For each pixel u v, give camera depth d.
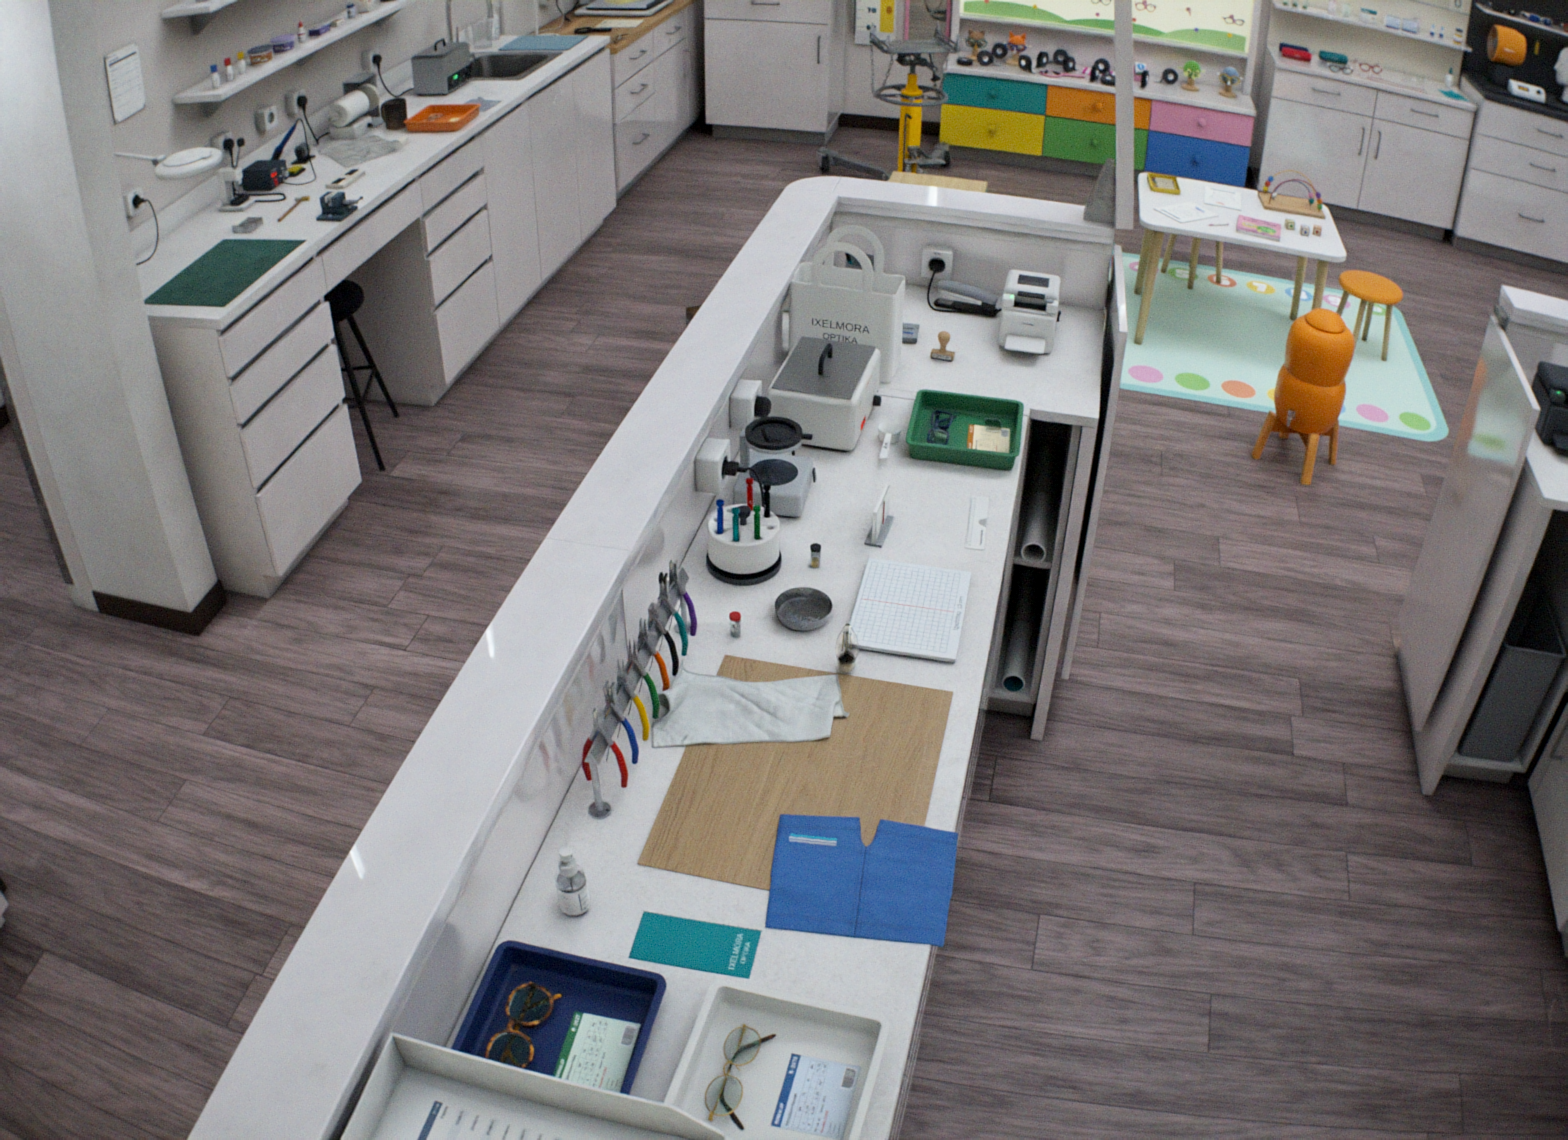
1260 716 3.122
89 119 2.483
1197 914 2.627
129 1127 2.109
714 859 1.619
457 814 1.388
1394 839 2.772
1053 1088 2.295
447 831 1.368
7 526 3.750
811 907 1.558
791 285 2.534
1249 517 3.830
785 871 1.602
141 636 3.317
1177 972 2.506
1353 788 2.911
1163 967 2.518
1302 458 4.118
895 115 6.694
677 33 6.052
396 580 3.537
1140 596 3.511
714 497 2.274
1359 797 2.886
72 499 3.140
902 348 2.729
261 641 3.314
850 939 1.521
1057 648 2.883
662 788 1.719
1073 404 2.553
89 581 3.331
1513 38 5.197
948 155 6.232
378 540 3.689
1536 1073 2.207
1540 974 2.415
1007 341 2.690
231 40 3.478
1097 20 6.044
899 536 2.183
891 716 1.832
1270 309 5.060
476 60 4.839
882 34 6.406
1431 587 2.992
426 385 4.265
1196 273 5.316
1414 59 5.694
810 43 6.139
